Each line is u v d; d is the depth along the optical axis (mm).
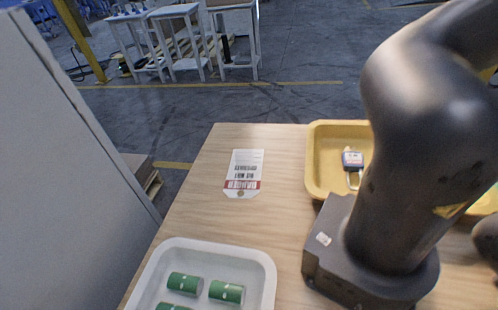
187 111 2433
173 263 373
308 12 4687
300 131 588
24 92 259
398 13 3885
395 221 198
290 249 373
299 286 332
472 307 290
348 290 275
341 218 318
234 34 4060
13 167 253
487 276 311
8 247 253
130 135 2242
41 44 274
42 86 276
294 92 2429
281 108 2239
